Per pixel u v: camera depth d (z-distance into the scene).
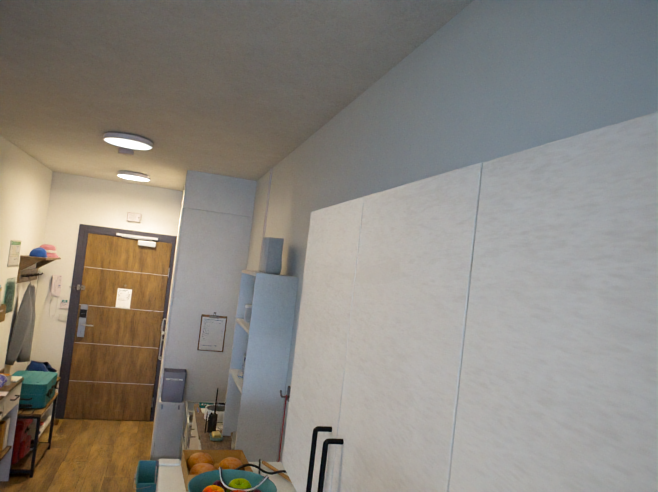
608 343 0.418
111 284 6.043
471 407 0.586
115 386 6.053
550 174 0.508
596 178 0.451
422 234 0.753
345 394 0.974
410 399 0.727
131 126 3.249
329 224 1.210
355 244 1.022
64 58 2.175
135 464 4.889
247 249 4.798
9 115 3.345
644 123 0.411
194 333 4.659
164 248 6.214
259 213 4.439
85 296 5.962
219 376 4.722
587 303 0.444
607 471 0.405
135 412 6.116
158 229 6.205
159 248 6.198
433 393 0.669
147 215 6.169
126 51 2.016
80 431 5.570
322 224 1.267
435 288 0.697
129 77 2.319
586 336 0.441
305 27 1.638
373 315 0.891
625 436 0.393
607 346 0.419
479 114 1.277
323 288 1.194
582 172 0.468
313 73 2.014
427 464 0.662
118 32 1.846
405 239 0.806
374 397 0.845
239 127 2.961
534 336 0.502
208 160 4.082
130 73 2.265
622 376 0.402
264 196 4.293
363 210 1.002
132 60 2.105
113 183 6.061
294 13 1.557
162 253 6.208
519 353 0.520
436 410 0.657
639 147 0.413
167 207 6.235
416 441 0.696
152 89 2.453
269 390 2.780
